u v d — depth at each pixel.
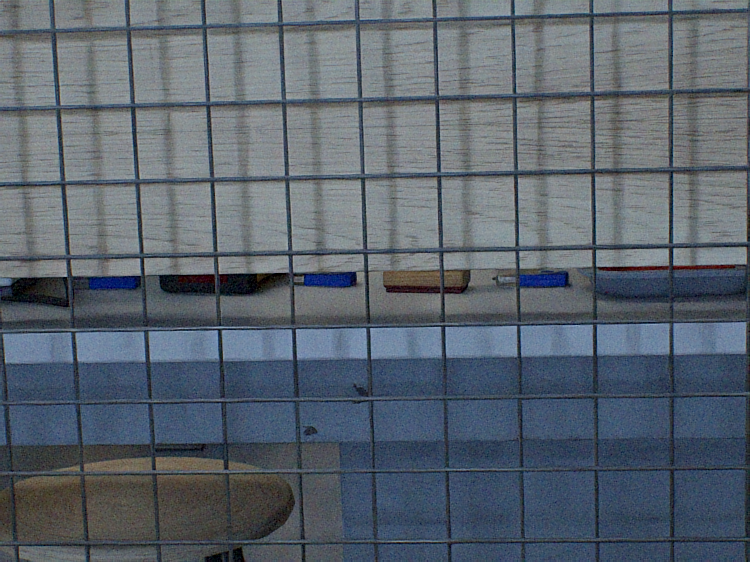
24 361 1.326
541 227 1.259
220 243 1.279
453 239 1.266
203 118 1.264
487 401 1.343
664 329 1.284
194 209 1.276
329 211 1.269
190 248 1.282
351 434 1.356
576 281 1.428
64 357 1.322
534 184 1.254
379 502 1.407
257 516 1.860
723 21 1.224
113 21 1.256
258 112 1.260
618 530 1.396
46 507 1.912
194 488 1.960
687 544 1.394
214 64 1.256
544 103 1.243
